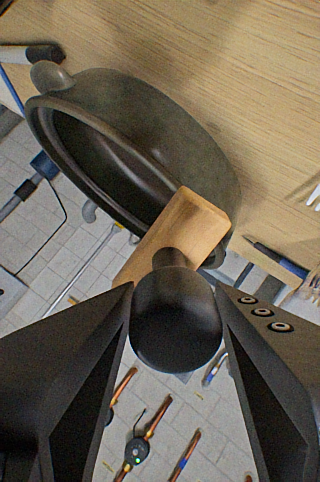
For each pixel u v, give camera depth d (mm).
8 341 88
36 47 406
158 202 506
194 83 305
